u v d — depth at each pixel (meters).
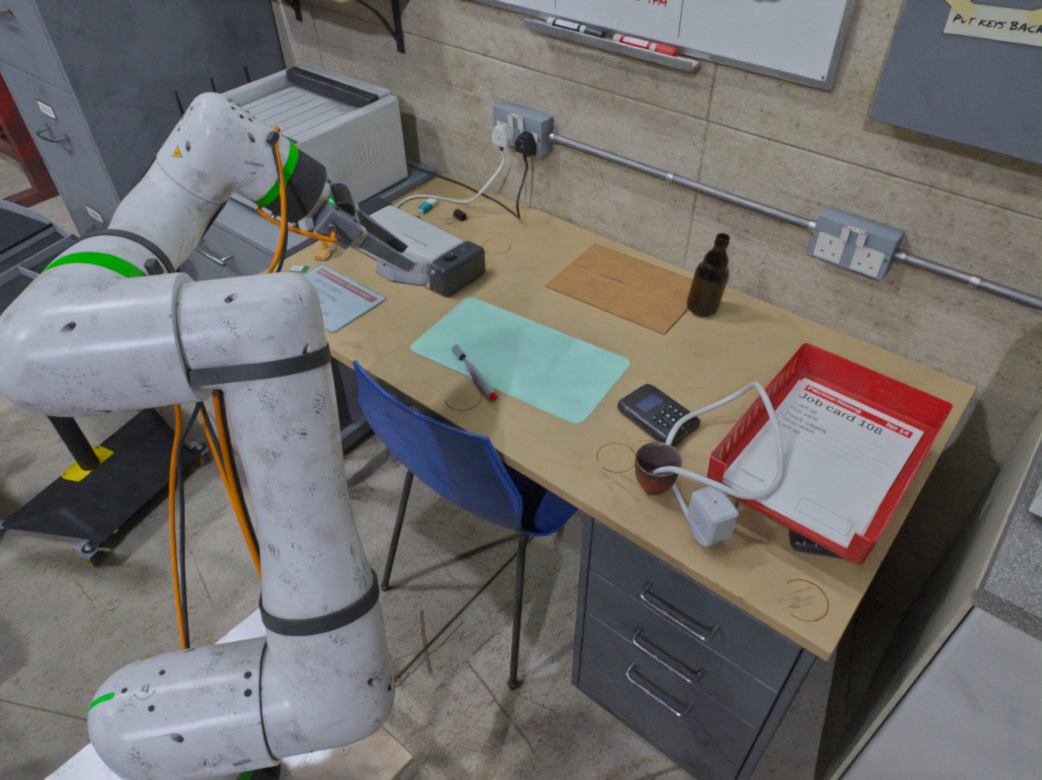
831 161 1.365
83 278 0.704
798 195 1.442
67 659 1.822
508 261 1.735
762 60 1.325
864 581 1.114
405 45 1.893
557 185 1.826
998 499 1.240
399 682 1.772
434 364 1.476
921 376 1.437
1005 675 1.005
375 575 0.822
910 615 1.671
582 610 1.488
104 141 1.943
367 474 2.238
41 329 0.646
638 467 1.191
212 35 2.043
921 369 1.452
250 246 1.842
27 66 1.936
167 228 0.925
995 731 1.075
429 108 1.964
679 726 1.497
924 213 1.311
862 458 1.192
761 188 1.484
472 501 1.430
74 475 2.119
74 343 0.648
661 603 1.283
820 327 1.548
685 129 1.519
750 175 1.483
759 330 1.543
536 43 1.634
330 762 0.957
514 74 1.722
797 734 1.677
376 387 1.343
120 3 1.832
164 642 1.852
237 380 0.685
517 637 1.680
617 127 1.621
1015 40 1.019
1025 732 1.039
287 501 0.726
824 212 1.392
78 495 1.994
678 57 1.414
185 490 2.200
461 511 2.135
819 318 1.562
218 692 0.767
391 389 1.444
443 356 1.490
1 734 1.693
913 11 1.077
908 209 1.325
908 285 1.401
